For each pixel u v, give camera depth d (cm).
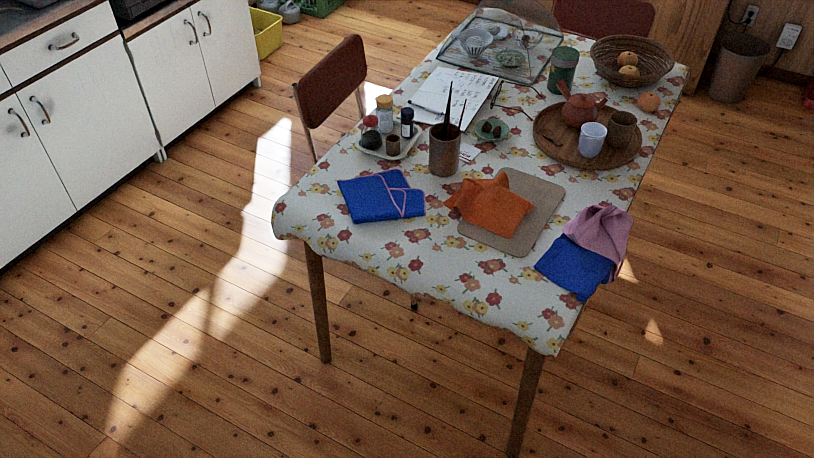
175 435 189.0
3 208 217.2
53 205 234.5
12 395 198.2
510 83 196.1
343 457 184.3
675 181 270.1
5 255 224.3
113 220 252.9
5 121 206.9
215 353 209.1
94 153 242.5
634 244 244.2
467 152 171.6
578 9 226.8
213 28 274.5
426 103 186.0
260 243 244.2
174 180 270.0
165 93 263.4
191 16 261.1
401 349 210.4
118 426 191.0
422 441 187.7
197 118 285.5
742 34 305.0
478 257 145.2
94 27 223.4
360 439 188.1
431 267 142.1
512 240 148.4
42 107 212.1
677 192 265.2
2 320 218.4
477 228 151.1
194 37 266.6
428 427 190.9
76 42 214.5
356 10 378.6
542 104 188.2
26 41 203.5
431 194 160.2
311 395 198.3
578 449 186.1
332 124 298.3
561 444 187.4
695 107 308.6
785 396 198.5
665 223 252.3
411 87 193.2
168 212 256.2
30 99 211.4
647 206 259.2
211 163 278.0
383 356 208.4
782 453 185.4
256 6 373.8
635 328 216.5
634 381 202.1
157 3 242.8
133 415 193.5
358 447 186.4
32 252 240.7
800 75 318.7
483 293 136.7
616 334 214.8
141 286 229.1
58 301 224.2
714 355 209.0
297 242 244.6
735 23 300.4
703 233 248.4
